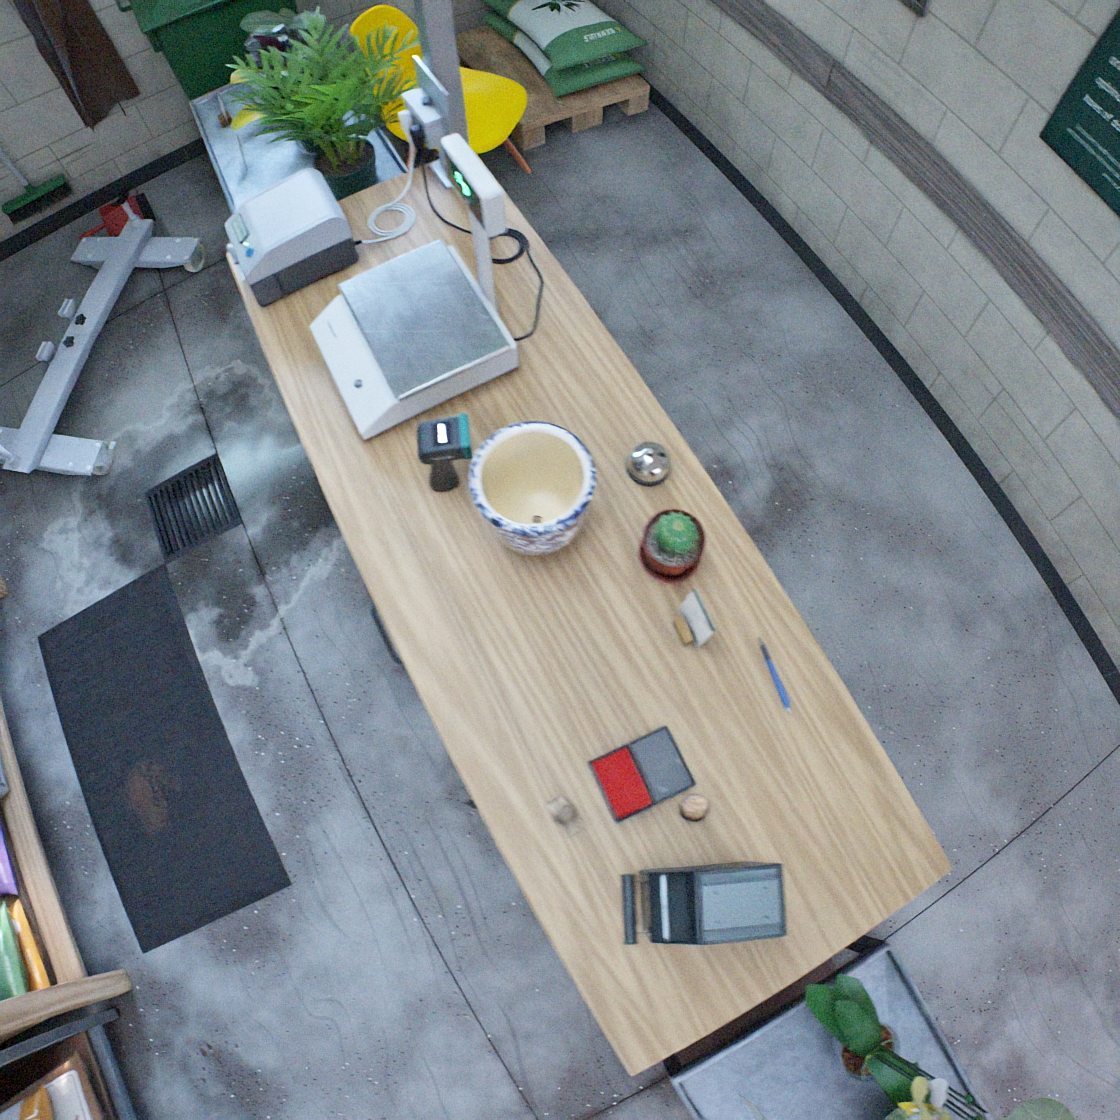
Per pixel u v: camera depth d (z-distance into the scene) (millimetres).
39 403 2377
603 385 1524
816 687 1320
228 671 2263
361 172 1877
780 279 2774
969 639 2302
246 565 2381
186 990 1925
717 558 1401
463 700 1313
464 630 1354
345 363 1475
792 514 2445
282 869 2060
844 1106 1267
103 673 2241
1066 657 2277
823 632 2312
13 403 2613
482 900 2047
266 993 1935
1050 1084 1821
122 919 1988
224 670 2263
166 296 2769
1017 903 2013
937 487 2483
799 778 1266
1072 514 2112
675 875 1052
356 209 1698
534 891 1204
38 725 2186
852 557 2396
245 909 2019
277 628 2311
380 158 2088
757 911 986
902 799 1250
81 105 2421
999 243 1863
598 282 2757
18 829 1882
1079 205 1573
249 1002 1923
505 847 1229
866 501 2462
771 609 1369
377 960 1981
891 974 1359
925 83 1798
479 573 1390
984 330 2119
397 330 1446
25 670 2248
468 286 1482
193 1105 1807
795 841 1230
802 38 2088
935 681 2257
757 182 2794
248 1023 1901
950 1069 1284
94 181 2854
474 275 1622
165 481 2486
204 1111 1803
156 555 2392
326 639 2301
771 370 2631
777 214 2791
